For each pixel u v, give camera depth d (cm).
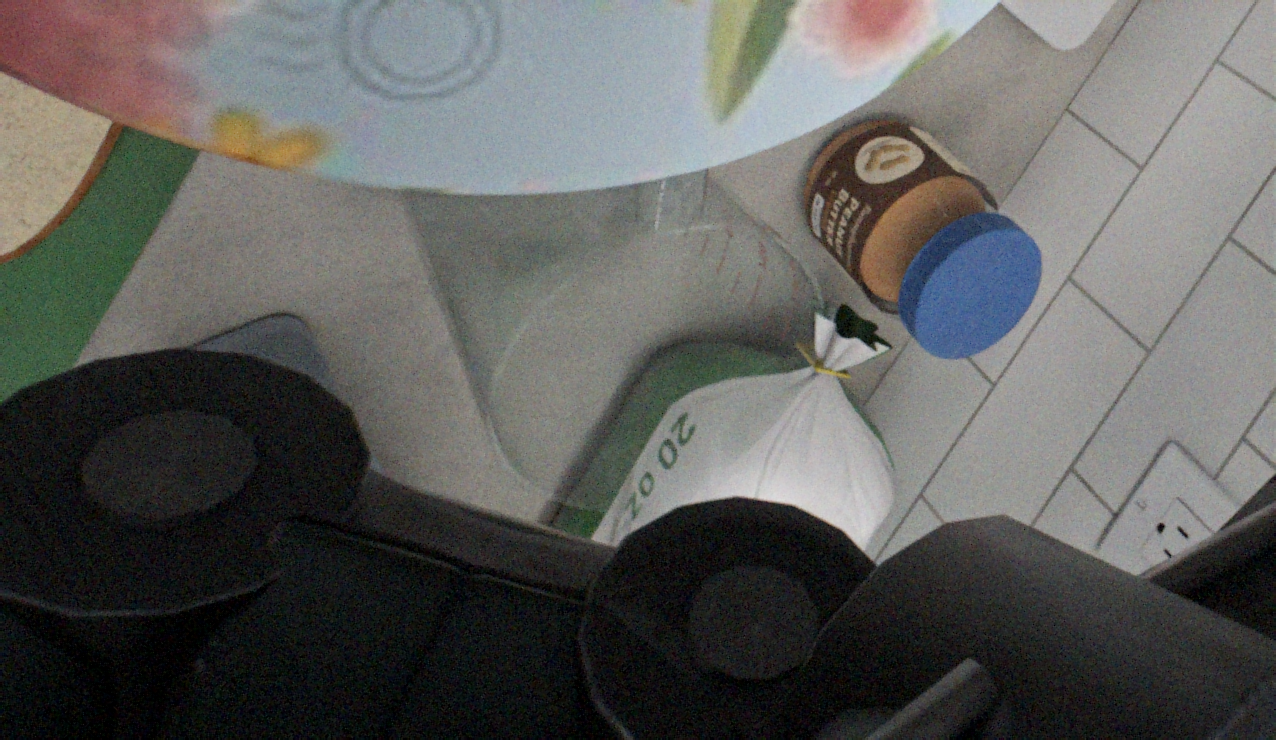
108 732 5.8
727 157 32.8
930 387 70.3
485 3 26.5
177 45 23.0
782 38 32.2
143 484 5.9
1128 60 71.0
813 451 56.0
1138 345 64.4
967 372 69.4
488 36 26.9
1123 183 68.3
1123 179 68.4
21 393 6.0
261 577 5.9
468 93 27.2
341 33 24.8
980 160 69.3
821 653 5.3
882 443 61.0
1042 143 72.2
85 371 6.2
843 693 5.1
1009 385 67.6
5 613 5.4
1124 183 68.3
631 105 30.1
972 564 5.5
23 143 36.7
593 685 6.3
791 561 7.4
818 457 56.1
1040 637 5.0
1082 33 67.5
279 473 6.4
